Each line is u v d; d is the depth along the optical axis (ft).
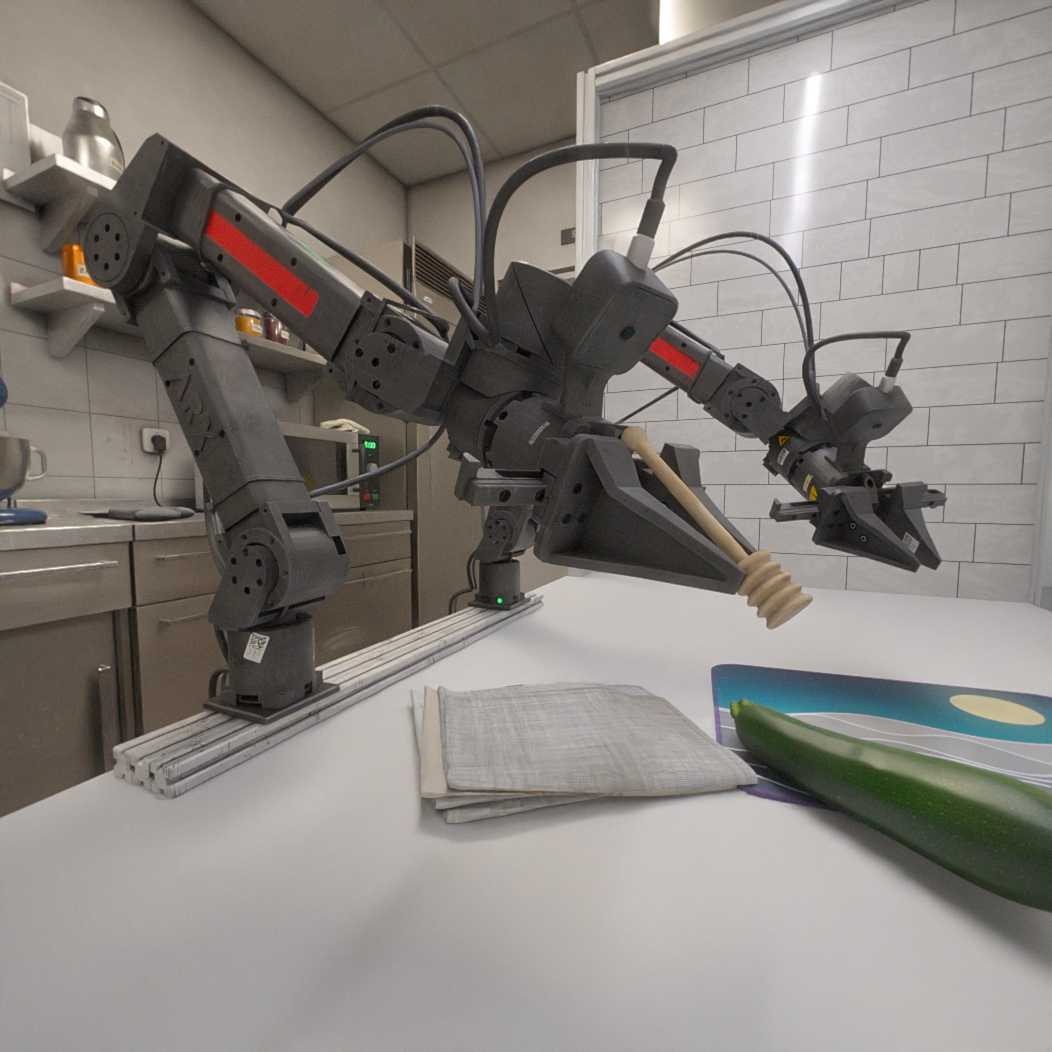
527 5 6.005
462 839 0.897
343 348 1.091
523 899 0.766
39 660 3.588
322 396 7.702
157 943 0.689
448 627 2.047
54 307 4.700
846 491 1.462
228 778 1.085
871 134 3.011
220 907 0.749
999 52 2.756
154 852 0.862
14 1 4.621
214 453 1.230
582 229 3.641
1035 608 2.728
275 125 7.064
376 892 0.778
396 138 8.276
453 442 1.066
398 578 6.886
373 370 1.012
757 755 1.100
